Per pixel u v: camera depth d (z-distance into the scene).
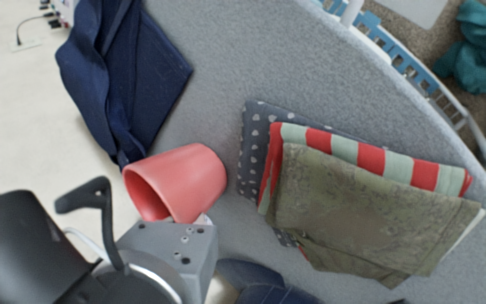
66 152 0.497
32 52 0.604
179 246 0.159
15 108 0.484
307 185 0.188
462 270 0.153
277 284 0.322
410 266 0.174
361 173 0.155
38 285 0.061
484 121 0.631
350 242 0.192
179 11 0.222
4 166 0.402
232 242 0.369
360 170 0.156
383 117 0.154
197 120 0.284
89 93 0.350
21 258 0.061
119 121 0.354
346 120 0.173
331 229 0.197
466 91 0.617
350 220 0.180
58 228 0.088
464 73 0.556
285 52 0.178
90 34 0.309
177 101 0.292
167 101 0.292
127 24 0.274
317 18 0.150
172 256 0.146
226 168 0.291
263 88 0.207
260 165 0.239
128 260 0.114
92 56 0.350
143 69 0.298
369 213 0.167
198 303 0.131
